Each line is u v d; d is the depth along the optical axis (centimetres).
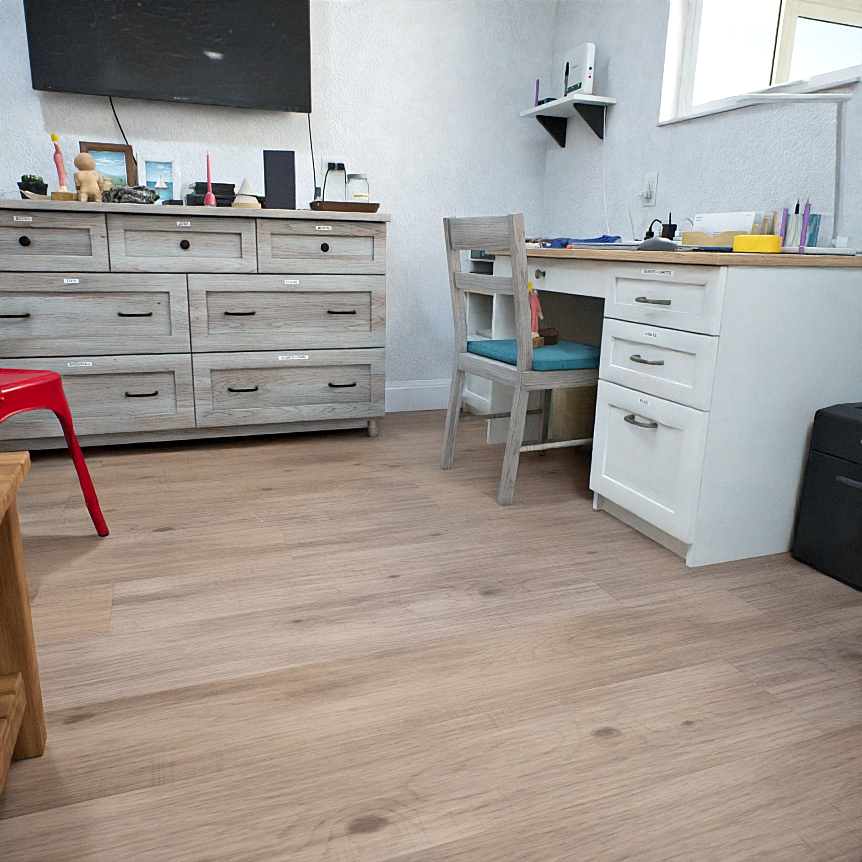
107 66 250.1
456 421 243.3
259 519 198.4
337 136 292.9
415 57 296.1
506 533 192.7
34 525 190.7
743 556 180.0
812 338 170.3
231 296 250.4
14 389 154.3
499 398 276.4
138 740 109.9
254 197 247.7
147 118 267.6
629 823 96.2
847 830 95.9
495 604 154.3
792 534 184.3
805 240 187.1
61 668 127.8
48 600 151.6
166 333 245.9
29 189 247.7
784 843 93.6
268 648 135.6
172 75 257.7
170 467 241.8
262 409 263.2
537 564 174.3
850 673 131.9
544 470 248.0
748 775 105.6
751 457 172.7
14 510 98.3
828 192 192.1
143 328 242.9
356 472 241.1
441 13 295.5
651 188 259.0
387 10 287.9
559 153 316.3
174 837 92.3
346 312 261.8
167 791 99.9
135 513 200.6
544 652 136.4
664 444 178.7
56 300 231.7
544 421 261.6
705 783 103.8
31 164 258.4
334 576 165.5
